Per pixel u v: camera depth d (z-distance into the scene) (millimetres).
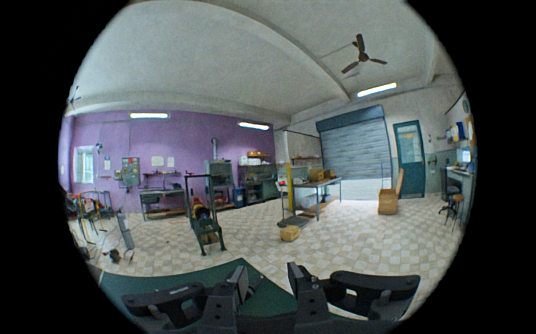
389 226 1407
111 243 705
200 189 3906
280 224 2496
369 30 936
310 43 1660
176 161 3481
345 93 2965
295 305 215
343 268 982
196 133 3975
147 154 2851
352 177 3395
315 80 2865
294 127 5252
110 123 1831
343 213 2641
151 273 713
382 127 2604
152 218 2516
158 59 1347
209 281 318
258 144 5609
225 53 1821
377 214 2024
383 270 648
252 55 1988
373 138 2852
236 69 2347
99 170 1511
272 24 1227
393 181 2441
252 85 3042
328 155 4041
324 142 4140
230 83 2826
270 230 2383
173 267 1009
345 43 1473
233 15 877
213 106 3320
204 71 2187
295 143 3370
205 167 3873
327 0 658
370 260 914
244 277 79
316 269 1105
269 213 3454
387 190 2246
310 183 2945
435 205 951
